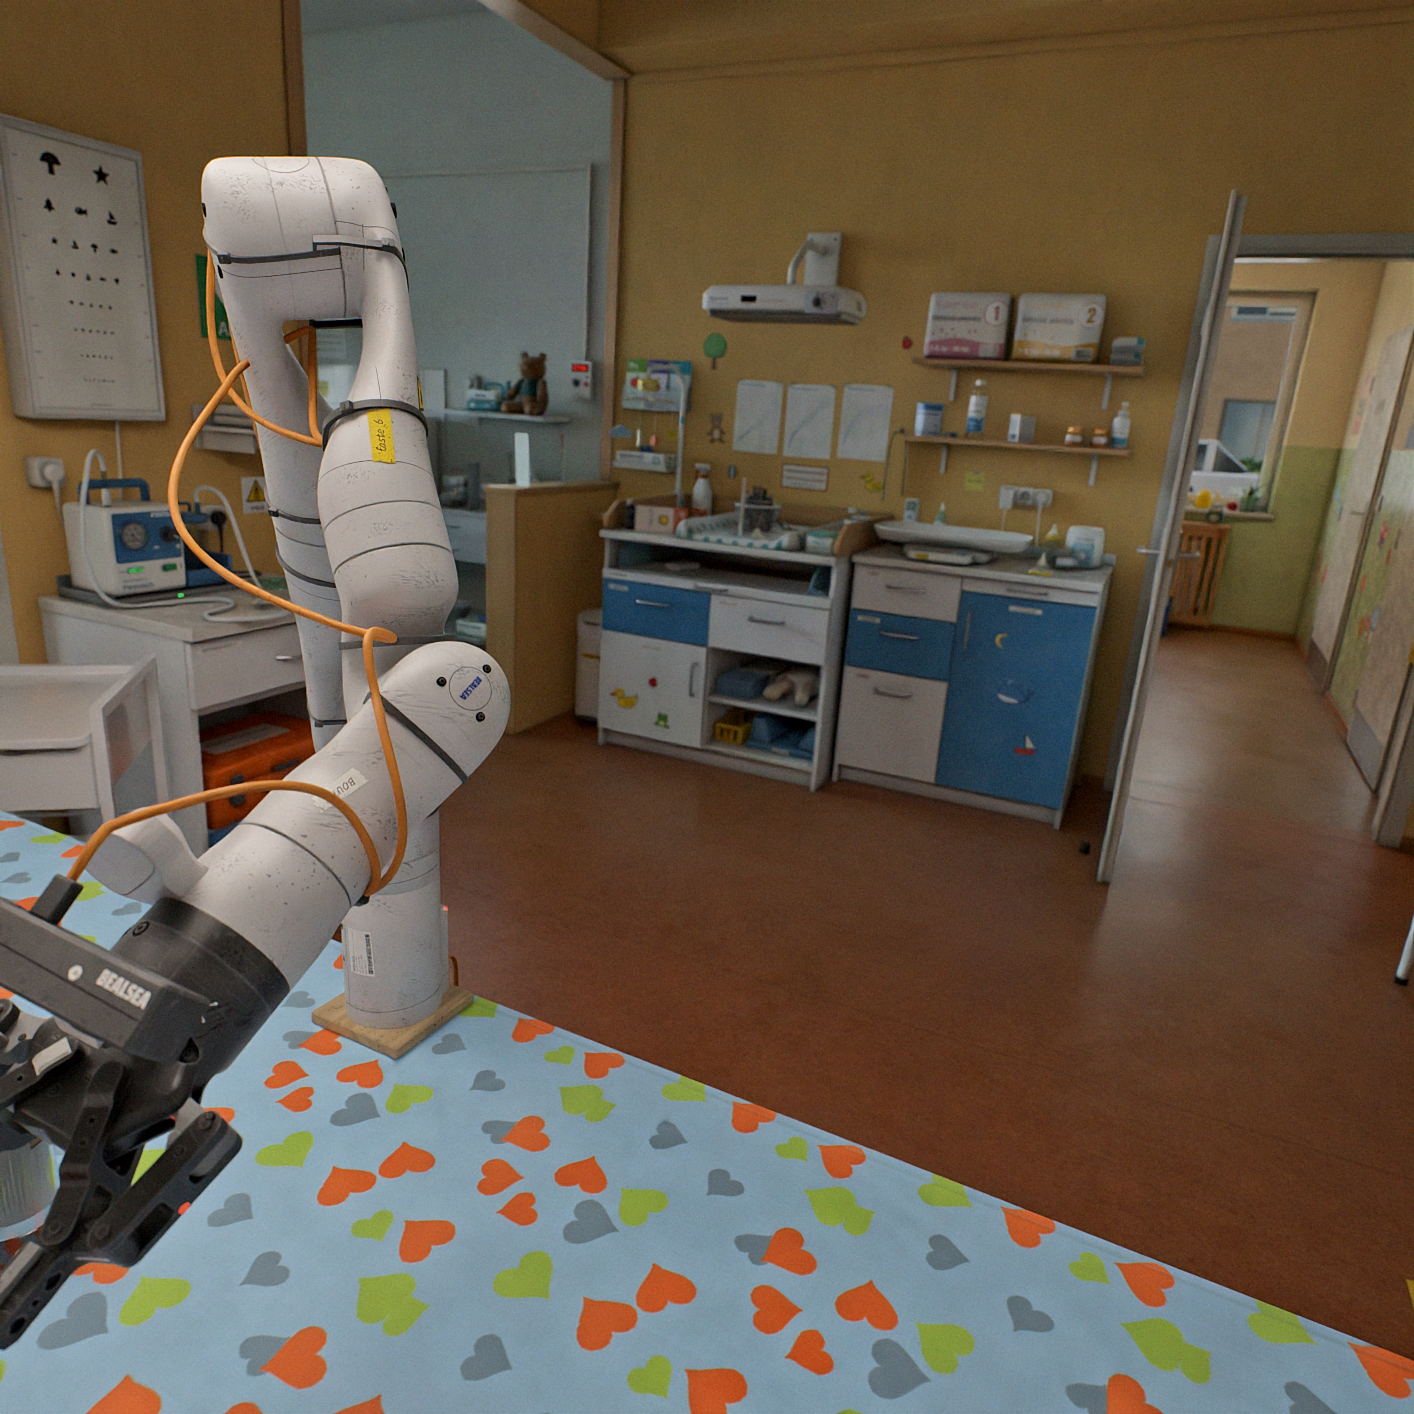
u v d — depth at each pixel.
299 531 0.709
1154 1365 0.663
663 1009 2.353
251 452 2.554
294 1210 0.743
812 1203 0.781
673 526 3.881
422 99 4.593
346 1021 0.946
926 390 3.948
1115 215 3.532
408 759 0.519
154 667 2.028
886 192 3.837
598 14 3.865
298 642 2.377
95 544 2.227
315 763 0.509
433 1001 0.964
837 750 3.854
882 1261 0.731
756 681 3.881
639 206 4.271
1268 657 6.771
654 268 4.309
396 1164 0.793
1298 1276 1.710
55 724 1.721
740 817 3.503
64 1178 0.388
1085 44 3.432
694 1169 0.808
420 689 0.528
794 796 3.730
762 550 3.597
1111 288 3.591
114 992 0.362
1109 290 3.595
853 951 2.666
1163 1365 0.664
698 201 4.157
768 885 3.009
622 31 3.839
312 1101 0.857
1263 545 7.355
